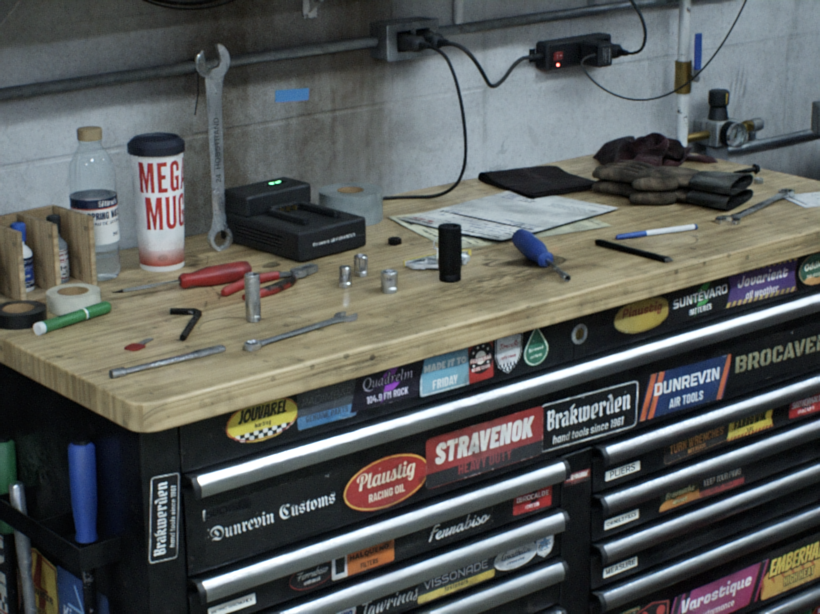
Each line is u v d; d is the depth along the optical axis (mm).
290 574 2419
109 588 2365
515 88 3334
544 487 2681
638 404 2769
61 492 2418
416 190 3166
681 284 2725
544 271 2692
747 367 2909
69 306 2514
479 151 3313
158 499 2262
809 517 3066
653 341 2745
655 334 2759
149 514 2259
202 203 2970
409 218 2971
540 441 2655
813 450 3064
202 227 2981
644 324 2738
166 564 2291
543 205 3044
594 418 2715
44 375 2357
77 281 2646
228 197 2837
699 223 2936
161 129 2893
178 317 2505
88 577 2354
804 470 3038
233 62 2924
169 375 2283
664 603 2907
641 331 2738
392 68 3150
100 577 2379
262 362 2325
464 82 3256
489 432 2587
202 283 2627
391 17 3125
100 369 2307
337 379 2358
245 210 2813
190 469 2282
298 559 2395
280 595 2416
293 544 2417
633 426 2772
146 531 2262
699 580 2952
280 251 2767
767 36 3726
